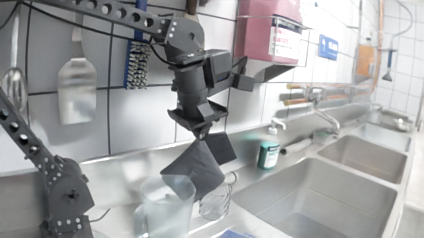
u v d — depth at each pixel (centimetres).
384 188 83.2
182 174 55.1
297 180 108.3
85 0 32.2
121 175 59.8
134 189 63.6
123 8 39.0
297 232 99.5
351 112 183.8
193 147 54.9
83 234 40.8
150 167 65.6
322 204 105.7
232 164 89.8
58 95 42.3
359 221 91.3
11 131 31.0
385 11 211.0
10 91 34.9
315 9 108.2
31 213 43.6
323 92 110.6
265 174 89.7
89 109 48.2
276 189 95.6
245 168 93.3
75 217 37.6
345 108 168.5
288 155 109.1
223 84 53.6
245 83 54.1
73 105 45.3
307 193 111.8
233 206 68.6
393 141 172.3
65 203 35.9
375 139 185.2
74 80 43.7
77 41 44.0
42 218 45.8
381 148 132.7
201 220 60.9
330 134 137.6
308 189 111.3
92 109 48.7
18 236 38.7
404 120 194.0
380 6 204.4
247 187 80.4
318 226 103.4
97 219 52.6
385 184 83.7
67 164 40.1
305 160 108.4
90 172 53.5
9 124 29.1
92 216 54.6
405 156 119.2
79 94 45.5
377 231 82.5
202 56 47.2
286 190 102.8
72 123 46.4
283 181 98.1
